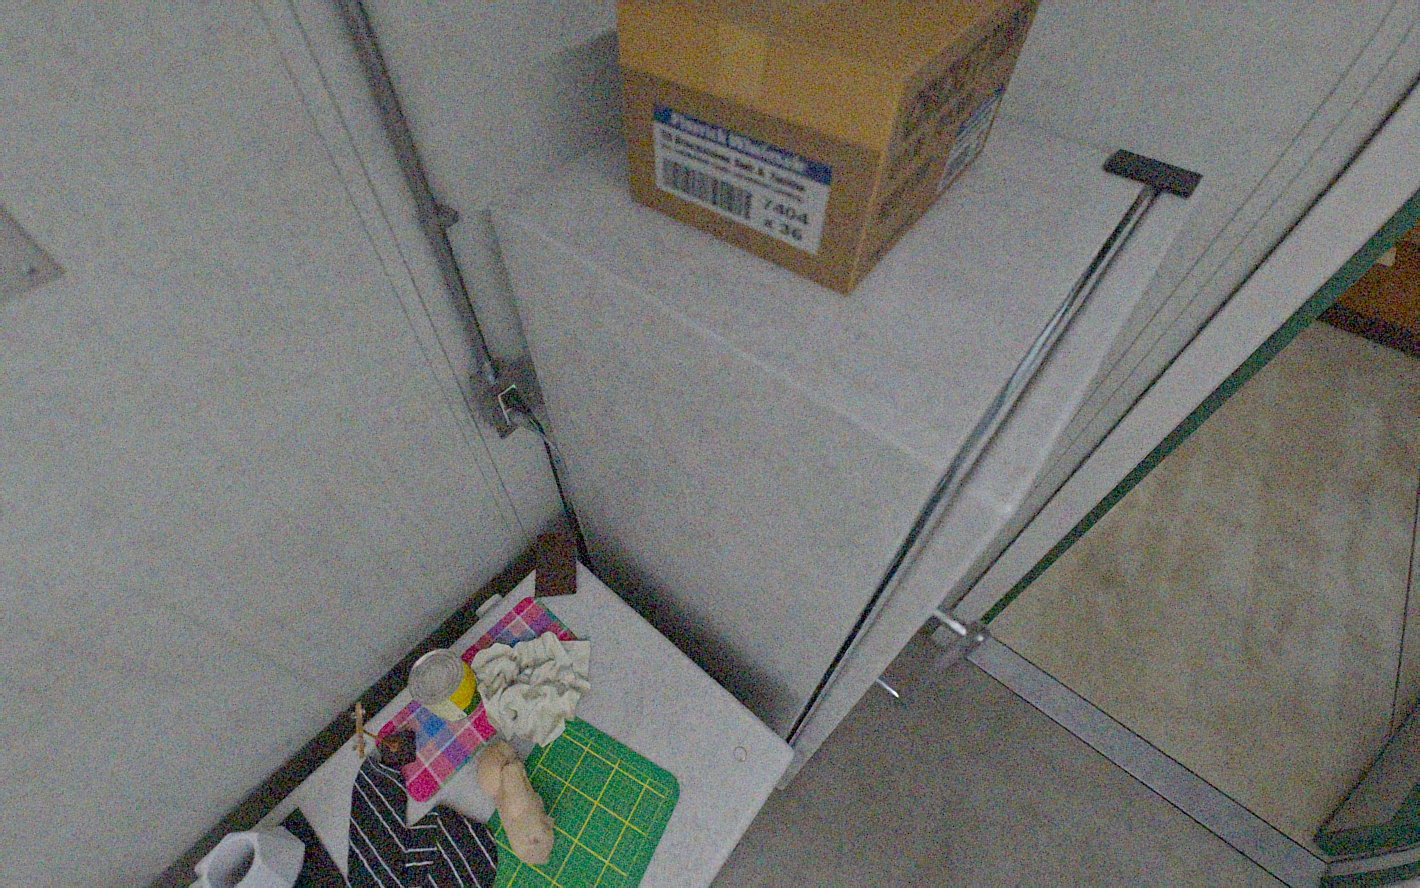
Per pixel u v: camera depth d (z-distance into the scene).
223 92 0.505
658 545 0.999
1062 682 1.753
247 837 0.715
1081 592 1.926
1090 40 0.751
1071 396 0.508
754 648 0.995
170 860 0.929
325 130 0.578
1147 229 0.662
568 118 0.791
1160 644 1.824
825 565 0.666
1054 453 1.153
